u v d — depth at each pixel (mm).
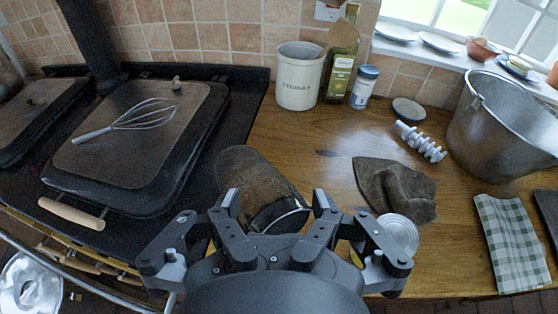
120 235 366
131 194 370
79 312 642
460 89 602
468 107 434
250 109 611
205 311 53
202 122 507
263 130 559
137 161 417
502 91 505
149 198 373
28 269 607
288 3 513
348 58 515
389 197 420
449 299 599
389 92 674
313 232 118
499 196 445
